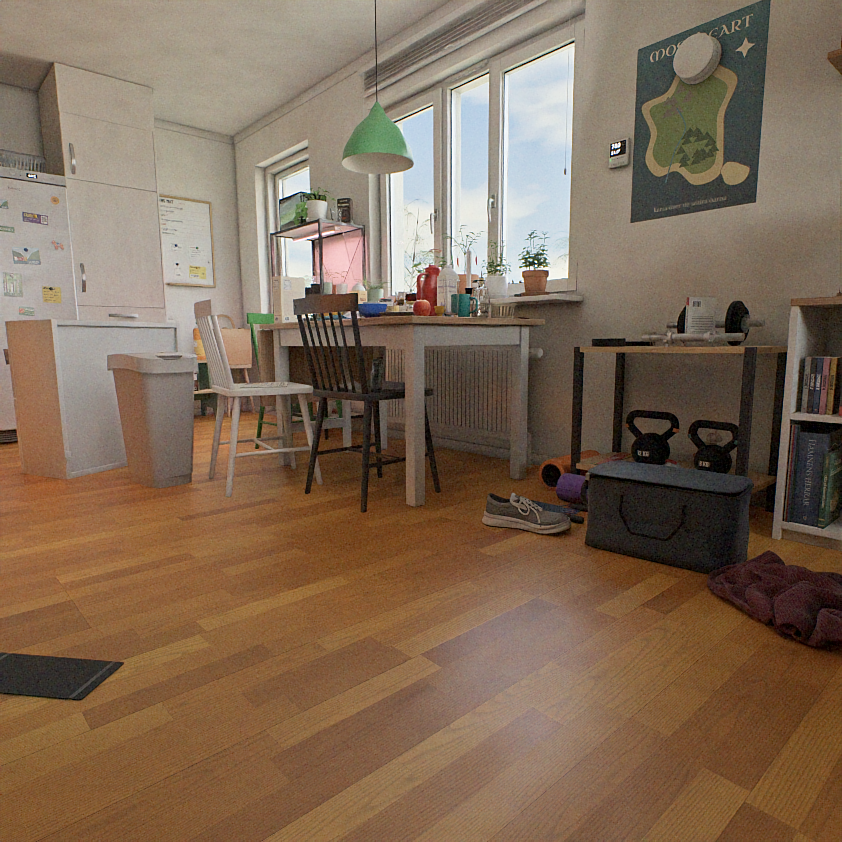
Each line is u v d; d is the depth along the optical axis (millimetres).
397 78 3483
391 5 3168
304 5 3162
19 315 3744
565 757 907
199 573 1642
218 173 5142
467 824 783
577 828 775
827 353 2003
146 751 928
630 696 1061
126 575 1632
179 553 1799
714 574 1525
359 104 3830
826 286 2020
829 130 1969
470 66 3200
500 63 3038
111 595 1504
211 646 1247
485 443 3297
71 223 3924
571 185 2797
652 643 1244
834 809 803
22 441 2894
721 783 852
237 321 5398
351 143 2587
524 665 1164
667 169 2384
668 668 1150
